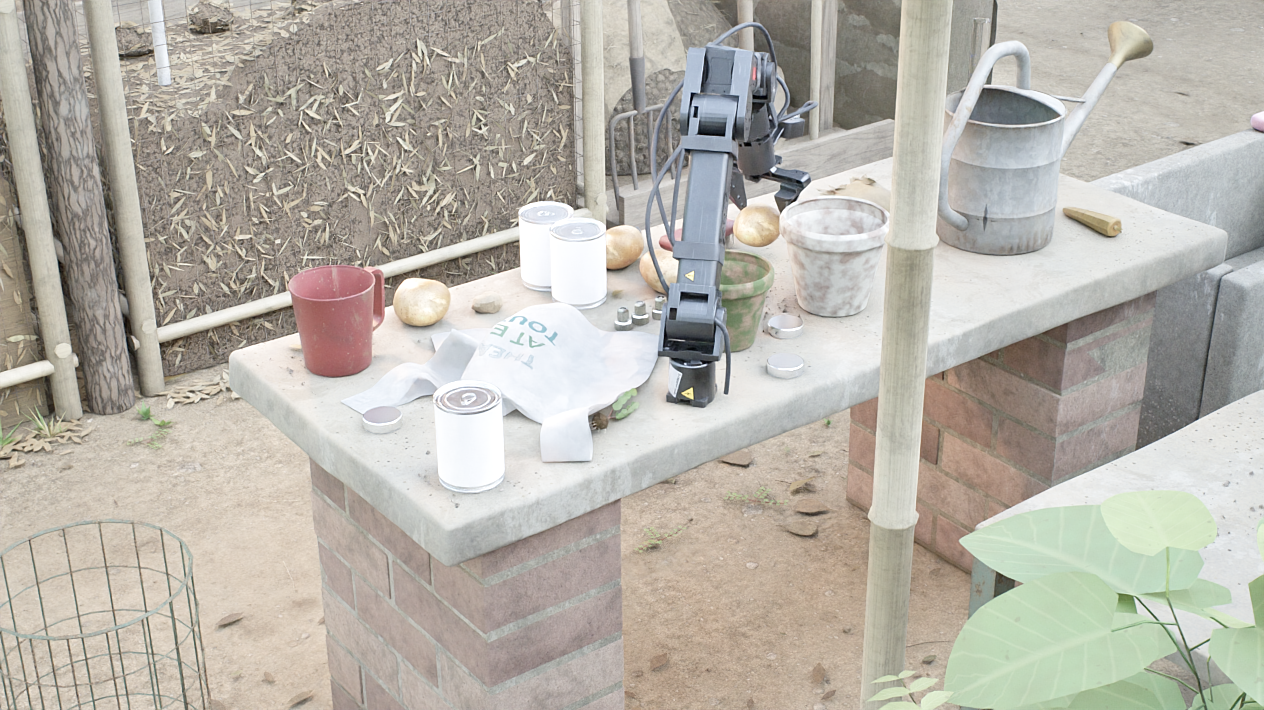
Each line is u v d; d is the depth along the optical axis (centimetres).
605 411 232.4
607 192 464.9
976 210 274.3
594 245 256.3
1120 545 104.4
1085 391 286.5
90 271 353.1
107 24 339.3
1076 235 283.5
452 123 401.4
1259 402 208.0
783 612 303.5
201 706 282.0
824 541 323.3
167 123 359.8
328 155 385.4
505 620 226.4
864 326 254.6
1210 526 94.9
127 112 370.1
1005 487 299.0
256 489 341.0
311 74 375.3
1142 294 276.3
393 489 216.7
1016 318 260.5
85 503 336.6
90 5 337.2
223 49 404.1
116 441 357.2
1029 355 286.1
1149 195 359.0
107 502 336.9
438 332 253.7
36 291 352.4
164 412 368.4
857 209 261.6
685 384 231.9
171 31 416.5
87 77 388.9
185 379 381.5
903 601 189.3
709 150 231.5
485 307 258.0
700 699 282.5
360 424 229.6
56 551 322.3
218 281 380.1
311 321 237.2
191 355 382.5
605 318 257.4
